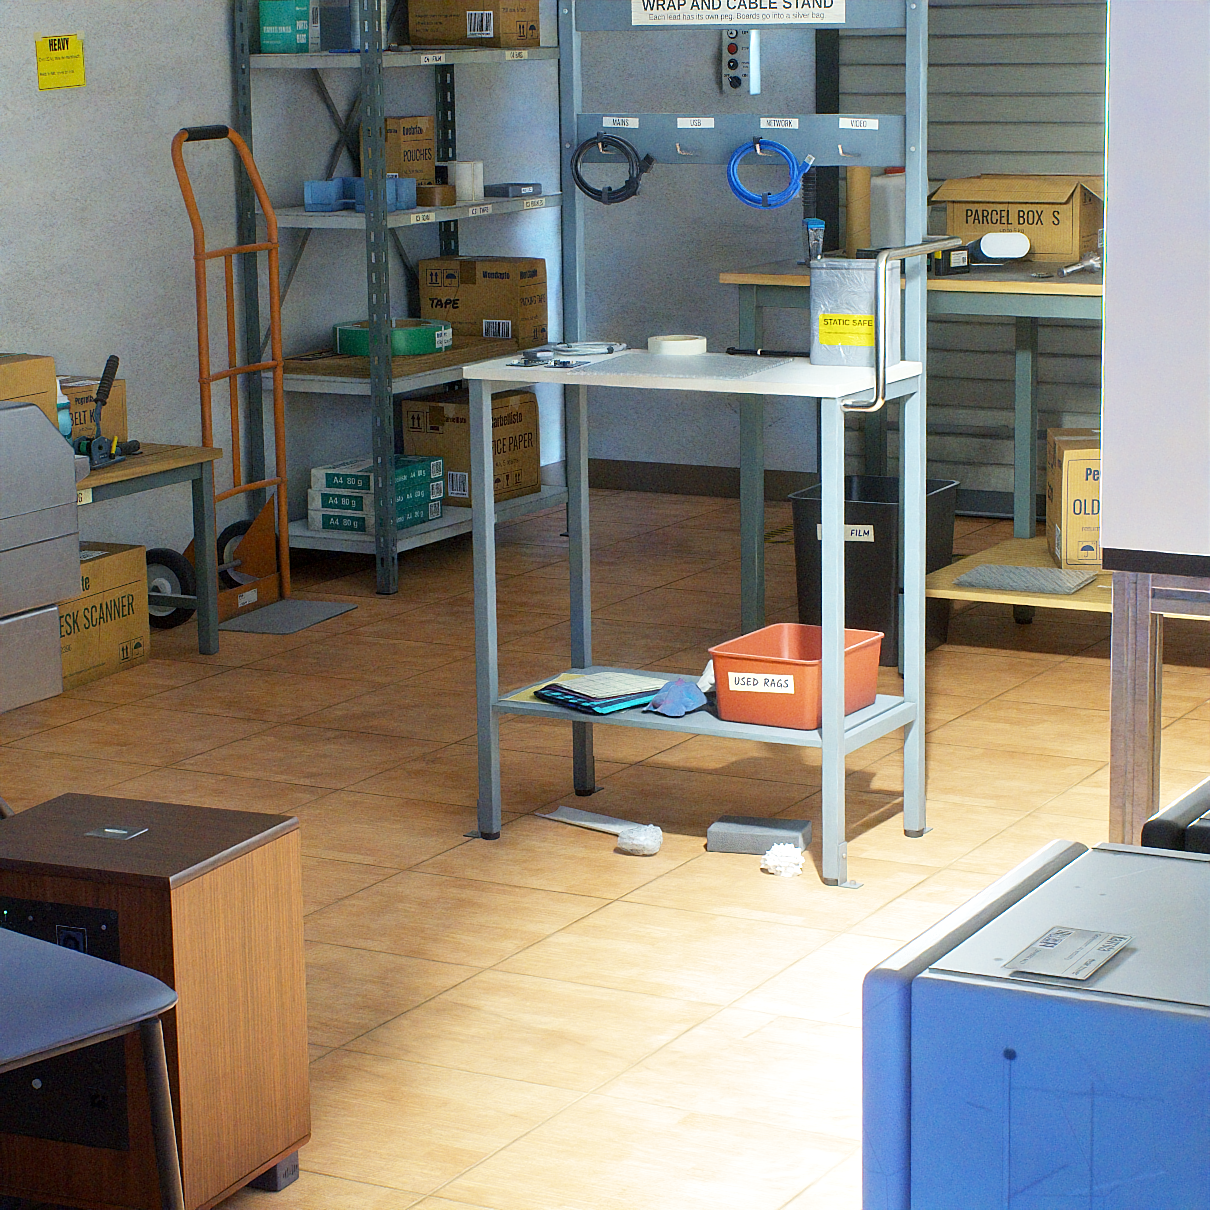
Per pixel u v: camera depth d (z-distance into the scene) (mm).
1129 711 3626
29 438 3798
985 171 8344
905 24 5069
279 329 7362
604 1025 4374
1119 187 3491
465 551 8152
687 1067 4197
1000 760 5845
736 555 8029
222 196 7555
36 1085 3617
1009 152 8313
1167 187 3464
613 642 6971
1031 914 1033
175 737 6135
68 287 7068
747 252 8789
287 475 7893
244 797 5663
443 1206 3727
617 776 5771
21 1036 2953
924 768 5314
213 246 7539
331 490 7684
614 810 5530
